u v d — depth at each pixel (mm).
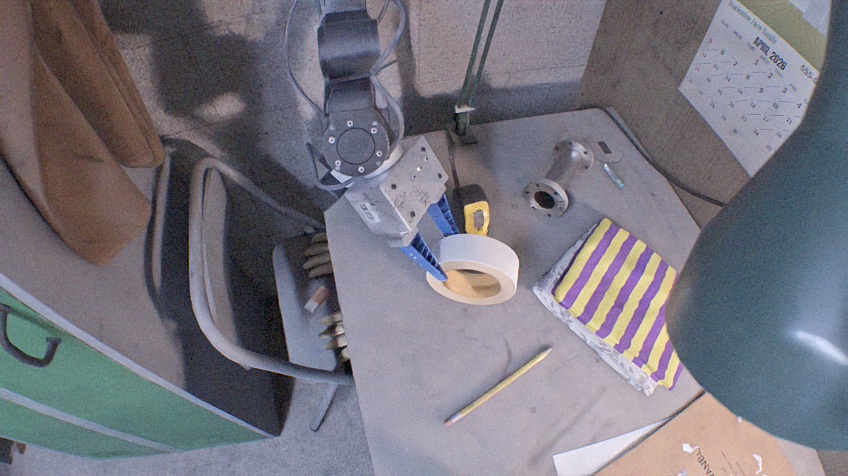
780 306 142
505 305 585
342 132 360
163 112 734
